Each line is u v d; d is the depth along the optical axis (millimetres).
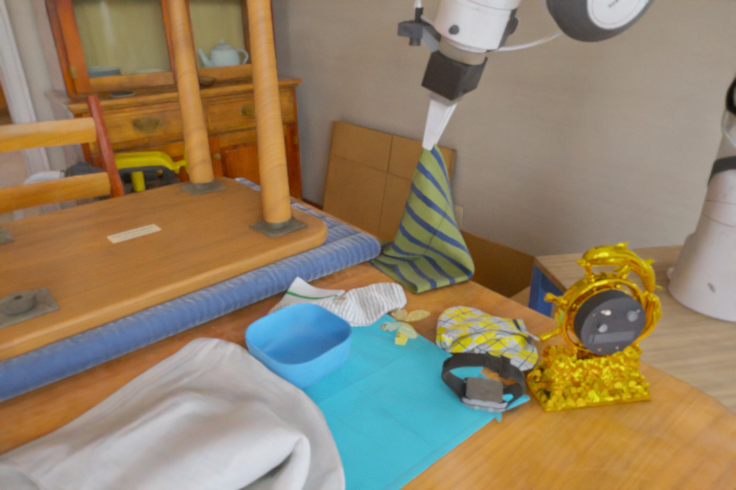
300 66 2550
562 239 1678
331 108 2448
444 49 637
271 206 750
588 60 1457
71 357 546
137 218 824
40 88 2186
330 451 441
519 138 1699
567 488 423
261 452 400
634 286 478
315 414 473
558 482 429
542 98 1597
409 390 532
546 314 995
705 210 781
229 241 739
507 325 618
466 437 473
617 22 516
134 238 753
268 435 406
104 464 404
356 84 2260
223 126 2271
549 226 1702
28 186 1093
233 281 678
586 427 484
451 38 609
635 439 470
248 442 402
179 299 639
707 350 709
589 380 501
